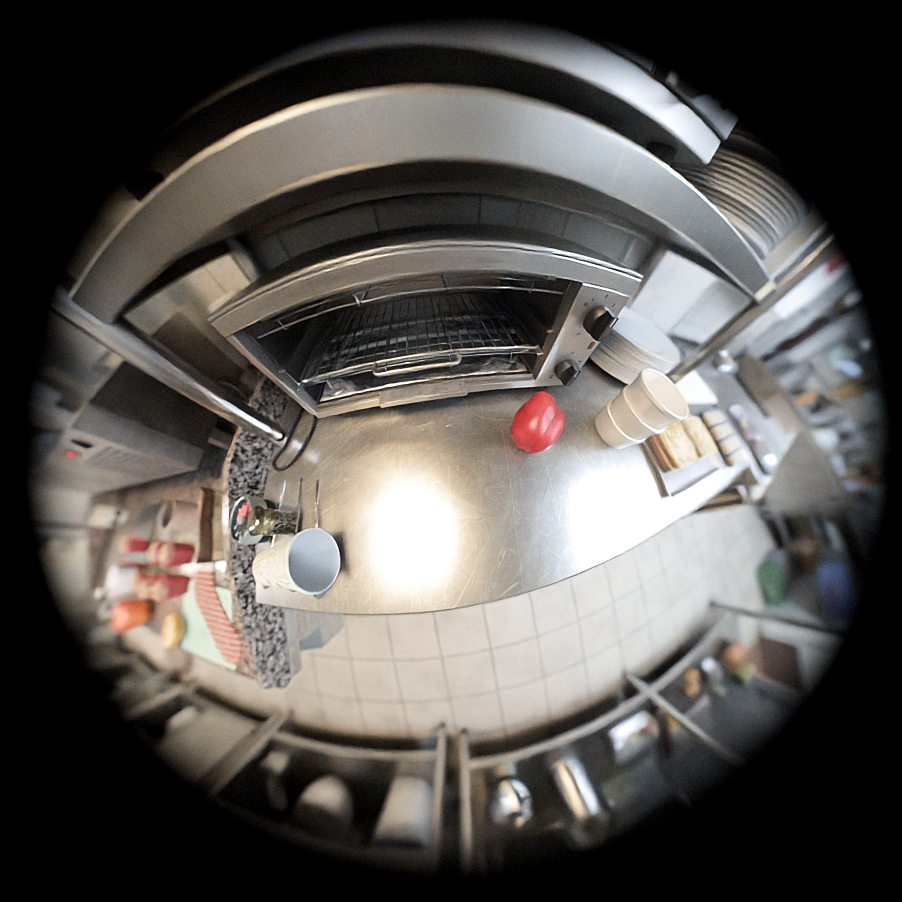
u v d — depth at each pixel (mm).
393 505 235
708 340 183
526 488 245
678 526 923
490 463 261
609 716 346
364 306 303
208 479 293
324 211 146
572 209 176
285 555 127
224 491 183
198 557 168
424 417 295
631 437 228
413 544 213
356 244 122
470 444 274
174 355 87
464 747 373
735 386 423
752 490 273
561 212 191
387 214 184
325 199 131
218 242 98
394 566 201
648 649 583
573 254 105
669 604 690
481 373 273
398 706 533
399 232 150
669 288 294
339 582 187
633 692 467
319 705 475
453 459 264
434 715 516
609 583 820
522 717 496
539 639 714
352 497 238
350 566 197
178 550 175
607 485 243
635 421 203
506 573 198
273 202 78
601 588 812
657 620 659
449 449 270
